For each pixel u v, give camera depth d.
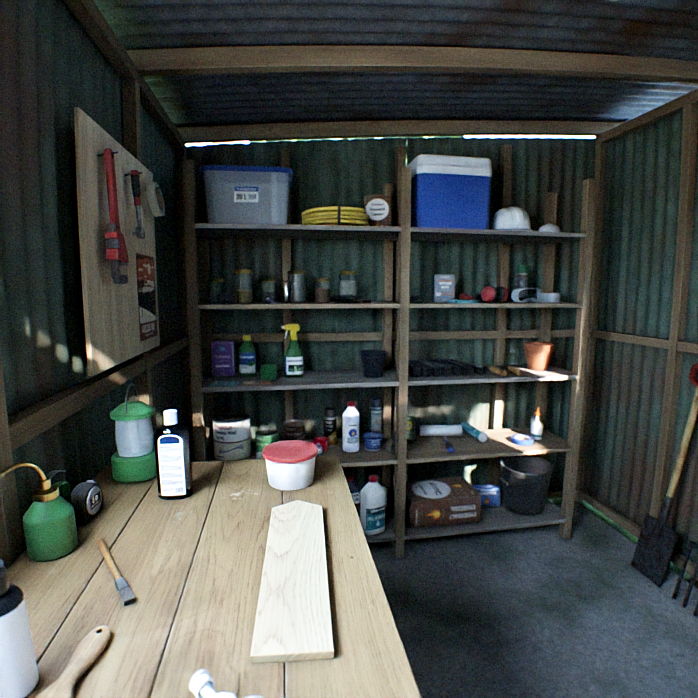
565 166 2.471
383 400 2.365
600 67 1.618
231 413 2.193
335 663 0.509
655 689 1.358
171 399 2.017
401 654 0.523
